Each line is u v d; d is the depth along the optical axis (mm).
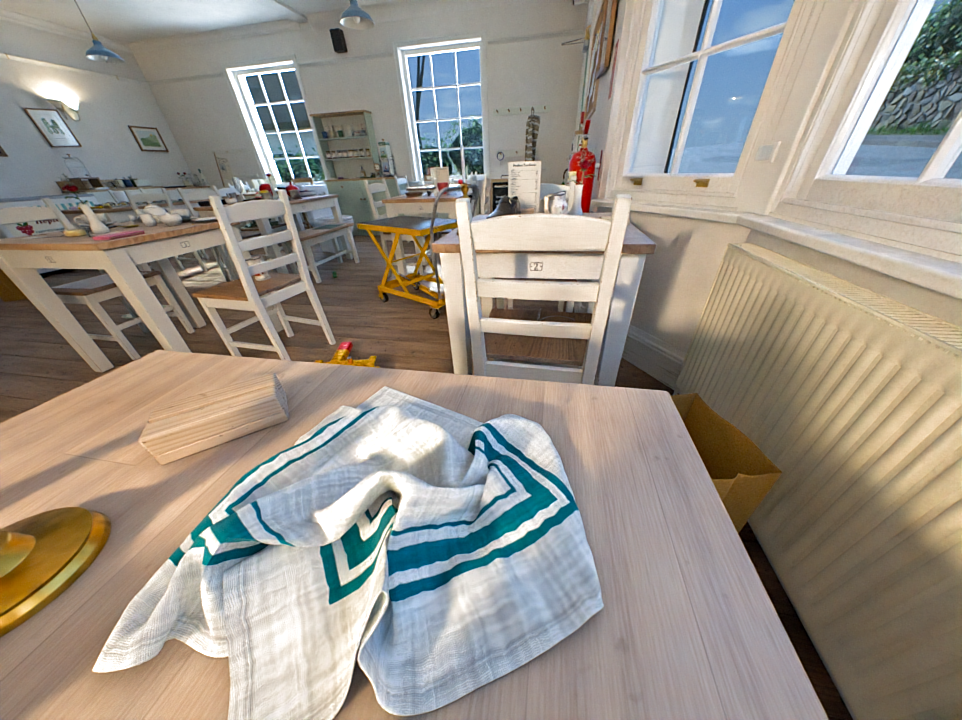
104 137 4628
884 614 487
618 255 658
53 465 268
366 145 4946
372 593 146
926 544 439
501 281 765
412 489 176
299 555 185
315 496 209
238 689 145
